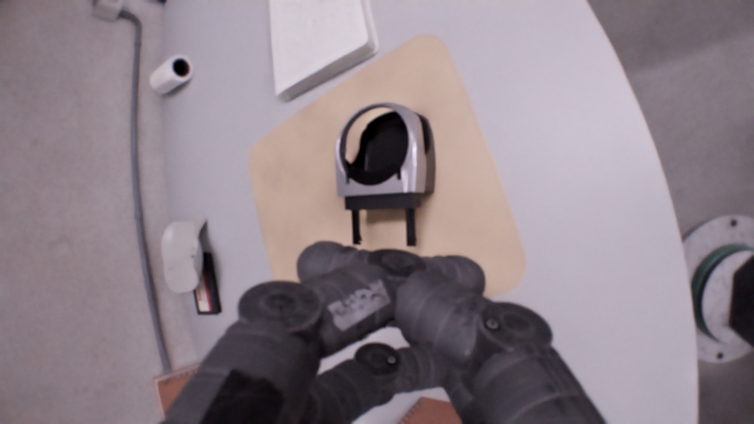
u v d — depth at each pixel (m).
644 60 0.814
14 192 0.368
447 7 0.307
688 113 0.750
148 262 0.575
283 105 0.433
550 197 0.264
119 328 0.485
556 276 0.261
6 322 0.311
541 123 0.266
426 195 0.323
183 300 0.606
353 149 0.368
